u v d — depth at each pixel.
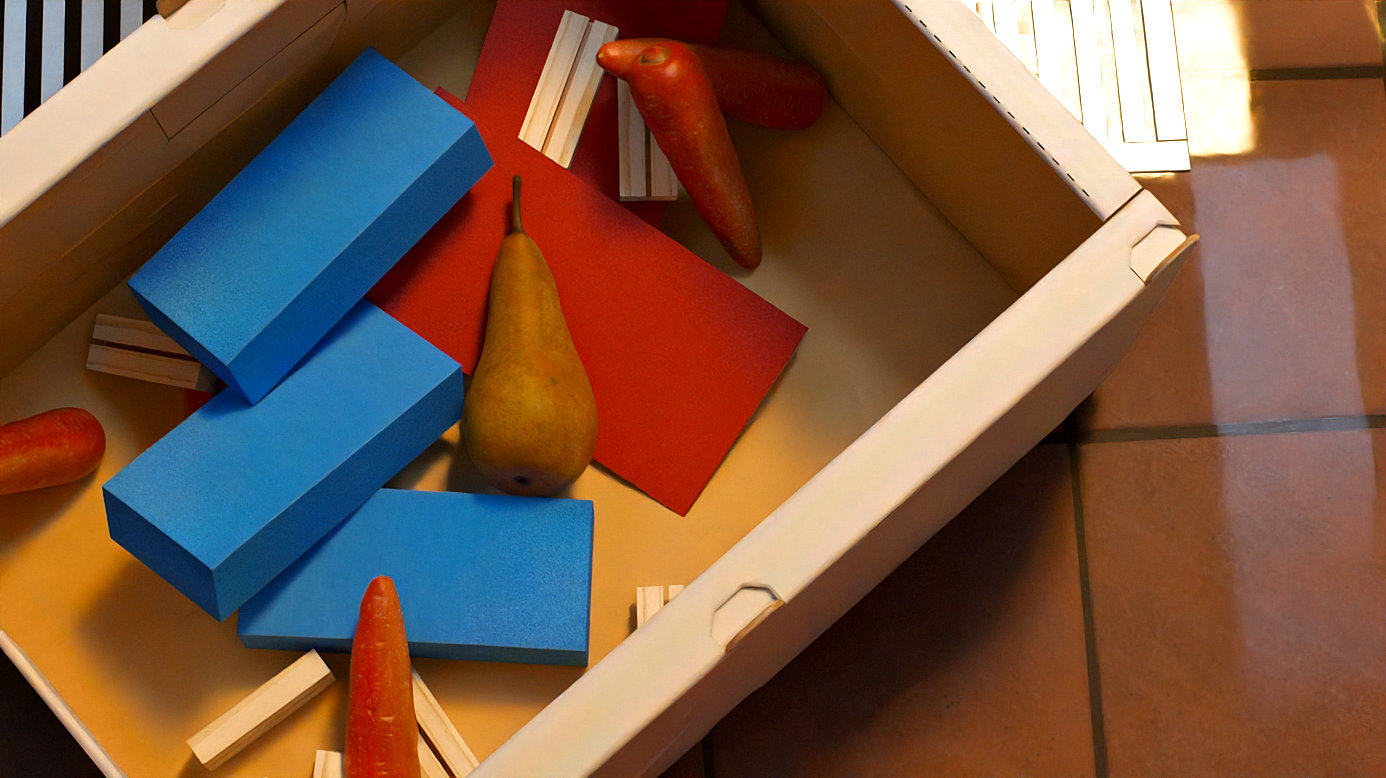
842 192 1.527
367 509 1.427
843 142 1.534
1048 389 1.302
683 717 1.286
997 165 1.402
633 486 1.479
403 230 1.419
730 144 1.446
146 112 1.344
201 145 1.428
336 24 1.432
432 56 1.539
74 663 1.443
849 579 1.334
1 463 1.385
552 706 1.200
